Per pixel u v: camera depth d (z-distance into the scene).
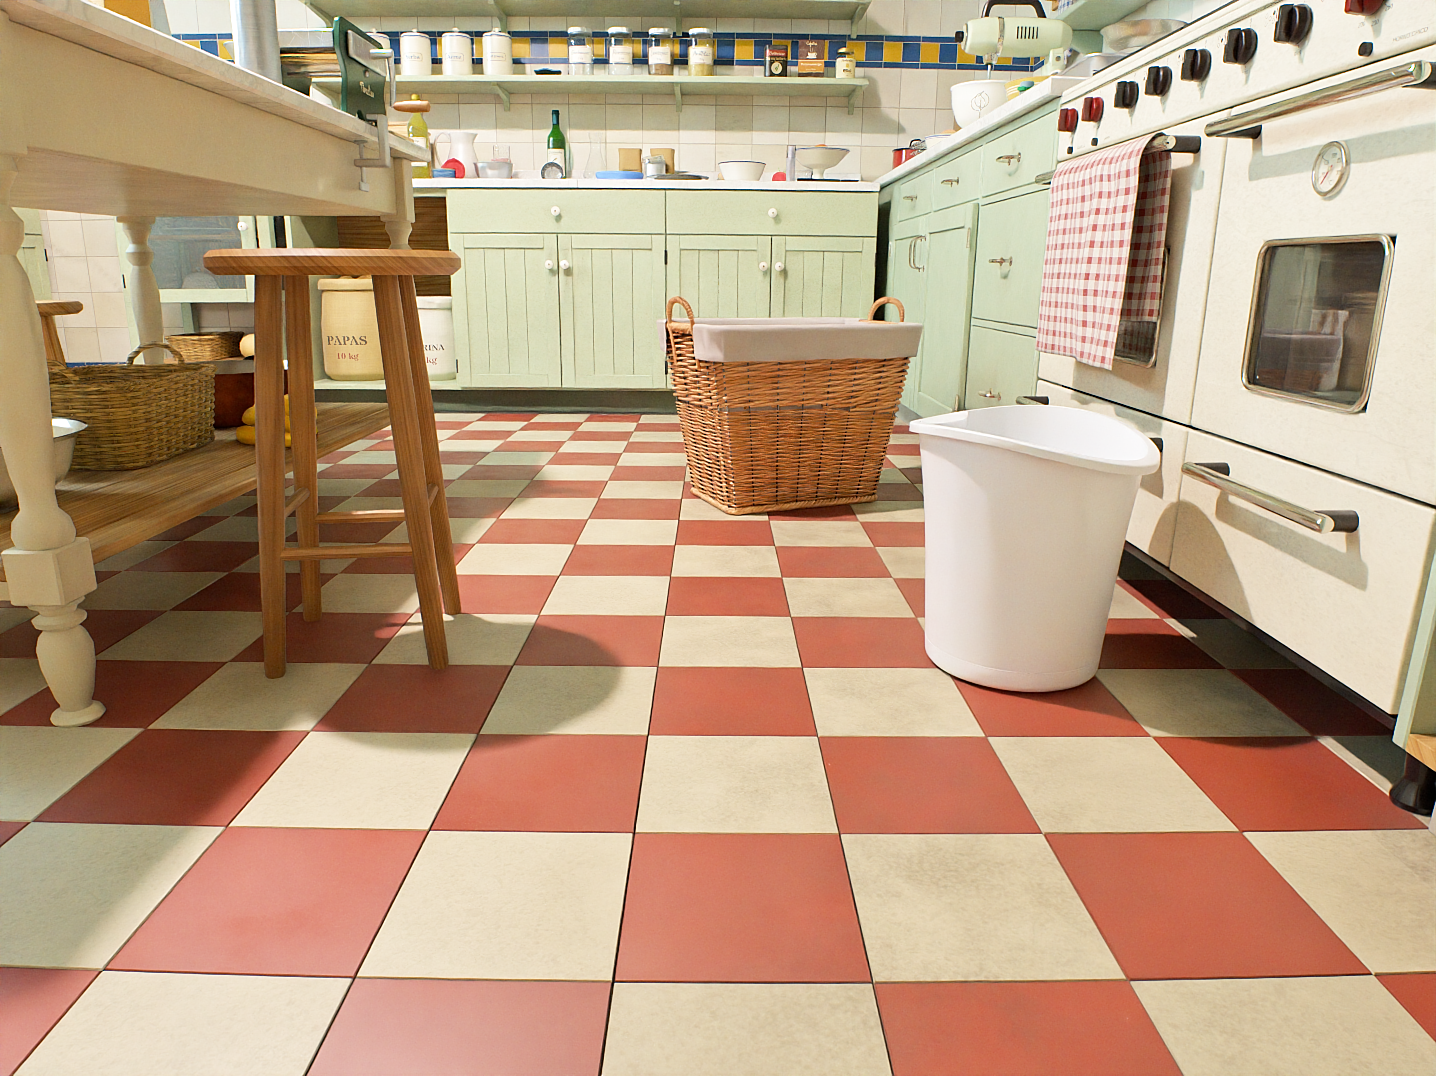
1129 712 1.160
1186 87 1.267
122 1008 0.665
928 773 1.012
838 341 2.029
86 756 1.018
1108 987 0.701
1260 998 0.688
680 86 3.577
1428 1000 0.682
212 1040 0.640
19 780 0.966
